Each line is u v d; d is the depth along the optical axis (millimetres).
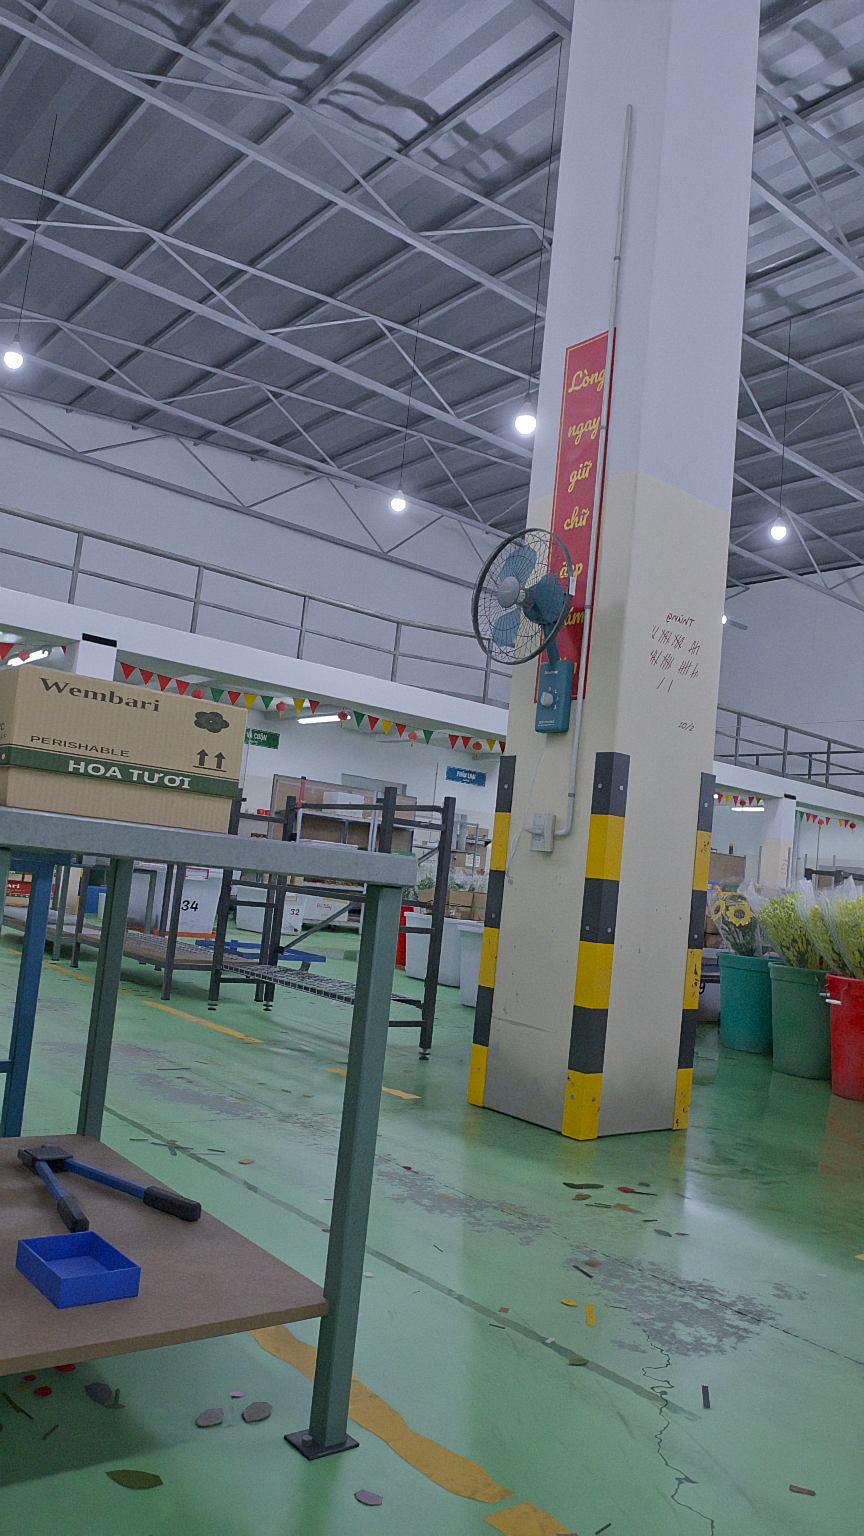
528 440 19187
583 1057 3171
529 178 11108
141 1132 2718
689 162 3564
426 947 7712
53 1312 1200
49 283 13912
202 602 12277
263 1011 5231
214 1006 5220
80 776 1144
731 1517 1226
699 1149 3175
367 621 22149
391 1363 1558
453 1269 1977
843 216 11685
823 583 21137
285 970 5184
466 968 6384
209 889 7910
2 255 13174
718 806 24456
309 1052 4197
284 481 20957
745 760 24069
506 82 9619
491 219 12105
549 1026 3300
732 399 3680
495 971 3521
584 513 3508
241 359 15901
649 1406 1496
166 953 5287
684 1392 1551
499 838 3594
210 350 15855
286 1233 2080
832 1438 1442
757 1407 1520
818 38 9004
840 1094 4381
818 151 10567
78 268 13467
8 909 7480
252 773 15994
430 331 15006
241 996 5723
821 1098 4291
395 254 12977
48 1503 1119
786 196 11369
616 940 3253
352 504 21962
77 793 1144
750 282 13206
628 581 3325
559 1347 1673
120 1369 1446
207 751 1236
